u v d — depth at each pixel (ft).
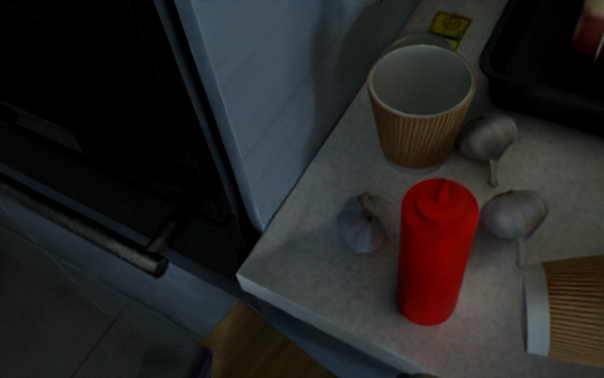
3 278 5.542
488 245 1.862
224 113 1.528
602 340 1.429
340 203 2.024
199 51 1.365
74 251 3.341
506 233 1.762
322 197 2.048
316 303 1.815
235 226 1.816
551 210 1.909
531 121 2.136
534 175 1.997
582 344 1.449
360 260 1.885
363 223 1.805
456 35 2.428
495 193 1.973
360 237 1.803
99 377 4.854
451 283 1.508
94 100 1.518
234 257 1.908
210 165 1.554
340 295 1.821
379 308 1.781
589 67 2.146
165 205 1.869
